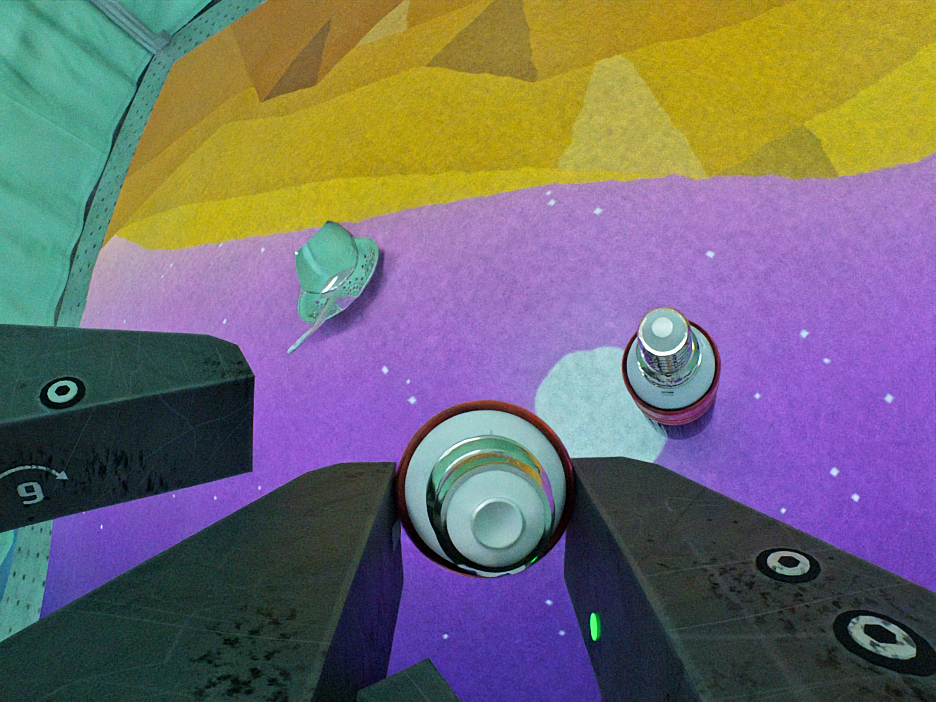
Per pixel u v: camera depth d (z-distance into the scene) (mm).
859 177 192
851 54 206
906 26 197
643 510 70
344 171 326
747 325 205
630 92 256
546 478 72
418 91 322
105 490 79
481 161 284
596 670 67
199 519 301
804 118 212
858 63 204
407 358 269
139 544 325
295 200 341
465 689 211
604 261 237
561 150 263
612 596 62
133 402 74
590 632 73
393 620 80
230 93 442
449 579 228
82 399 69
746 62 231
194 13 605
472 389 249
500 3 320
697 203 225
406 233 288
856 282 186
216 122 436
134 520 334
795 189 206
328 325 297
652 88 251
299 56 405
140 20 589
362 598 58
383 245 294
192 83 504
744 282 210
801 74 217
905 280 175
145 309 390
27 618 387
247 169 379
